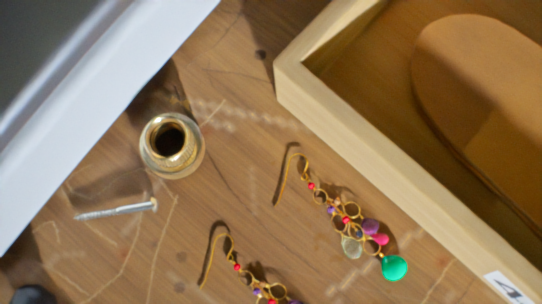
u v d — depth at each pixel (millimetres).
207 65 381
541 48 352
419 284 354
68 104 310
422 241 358
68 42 269
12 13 272
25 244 365
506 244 307
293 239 361
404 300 353
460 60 352
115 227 365
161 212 366
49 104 306
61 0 272
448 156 361
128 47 320
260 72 379
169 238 363
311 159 369
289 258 359
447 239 341
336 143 354
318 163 368
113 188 369
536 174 339
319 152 369
